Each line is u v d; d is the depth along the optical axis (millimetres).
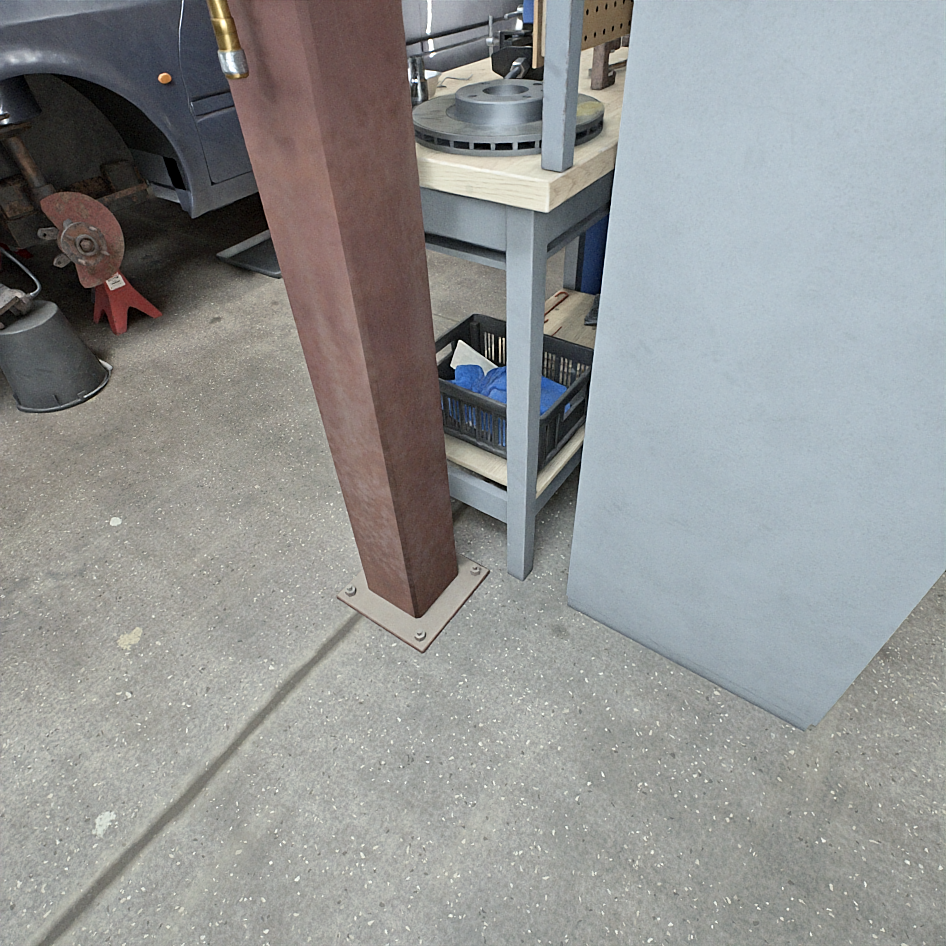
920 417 653
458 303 2307
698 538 951
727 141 605
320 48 584
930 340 604
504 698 1154
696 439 841
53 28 1547
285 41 586
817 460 753
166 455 1720
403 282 817
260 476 1639
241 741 1114
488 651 1228
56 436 1805
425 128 793
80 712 1168
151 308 2302
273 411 1852
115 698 1186
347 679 1196
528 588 1337
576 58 645
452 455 1302
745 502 856
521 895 924
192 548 1461
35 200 1819
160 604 1345
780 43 536
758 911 898
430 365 946
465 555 1412
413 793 1037
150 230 2981
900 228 565
